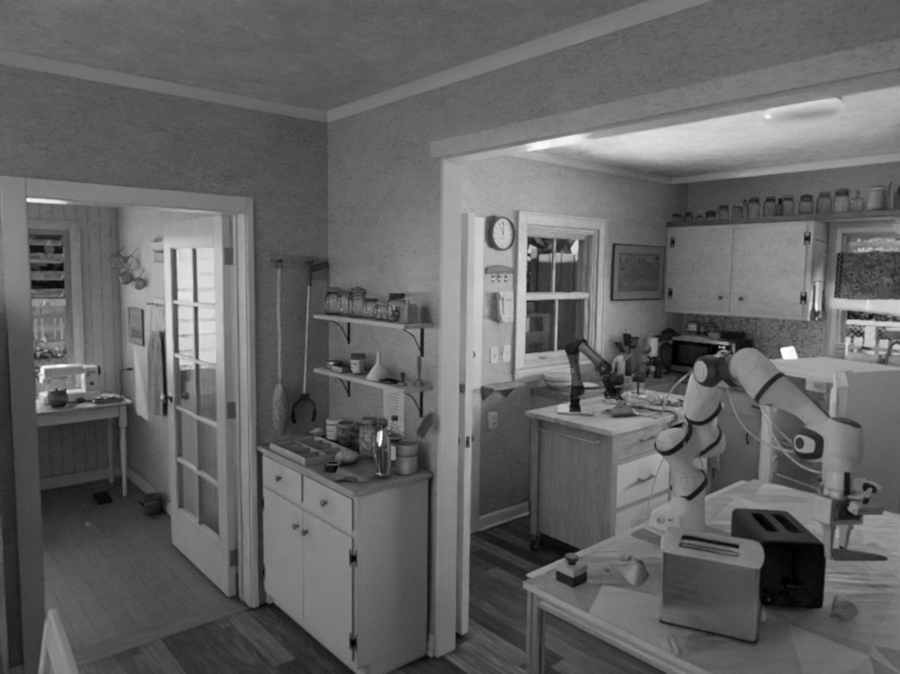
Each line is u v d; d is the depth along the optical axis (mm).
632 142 4158
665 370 5736
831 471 1674
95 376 5026
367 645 2786
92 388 5019
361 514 2713
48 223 5035
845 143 4104
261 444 3364
